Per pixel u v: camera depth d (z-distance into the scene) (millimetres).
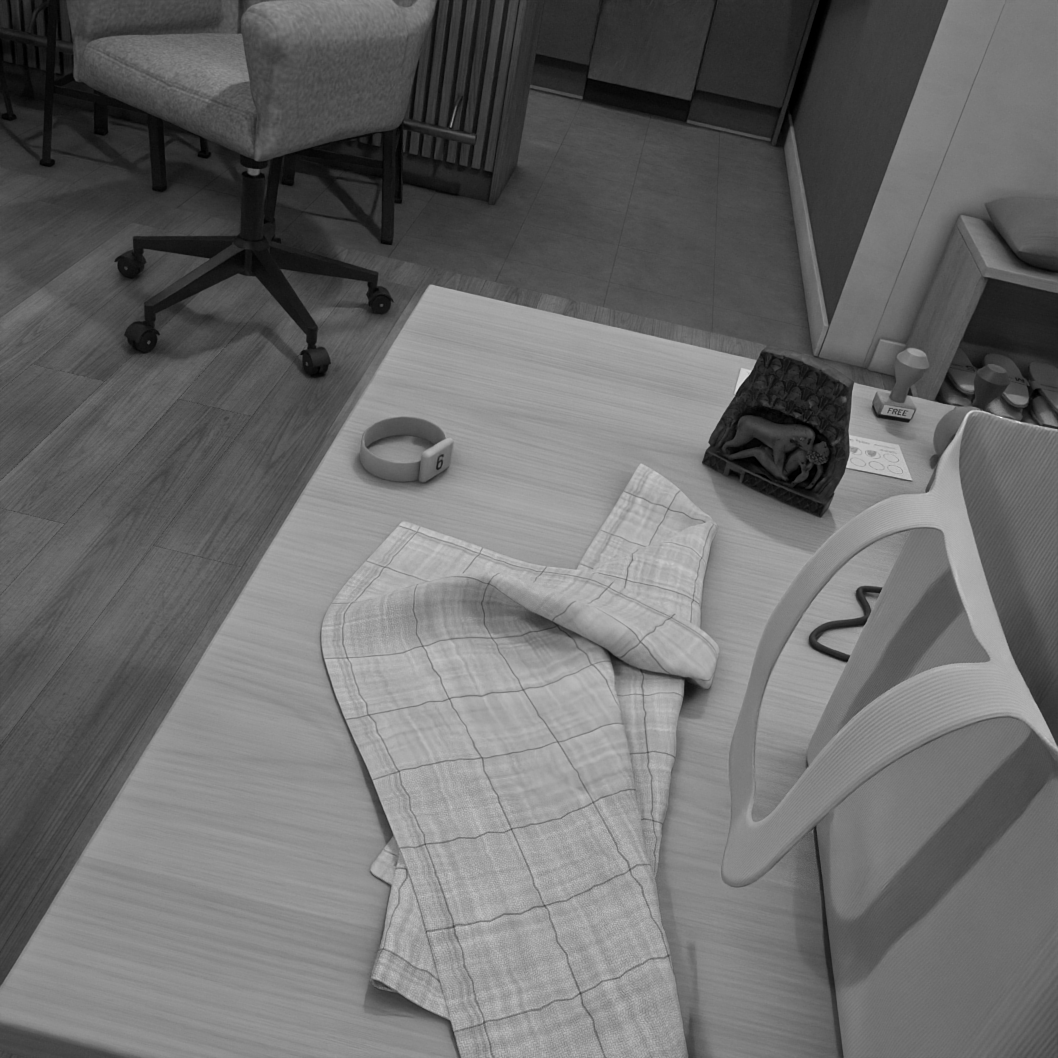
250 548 1845
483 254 3063
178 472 1985
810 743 581
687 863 518
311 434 2163
